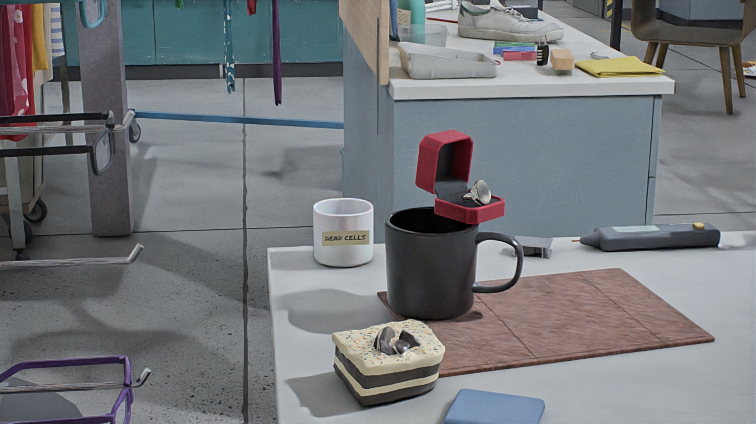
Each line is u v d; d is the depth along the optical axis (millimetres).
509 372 978
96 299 3598
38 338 3307
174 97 6596
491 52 2873
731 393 941
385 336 923
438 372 936
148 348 3242
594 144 2543
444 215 1094
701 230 1288
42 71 3515
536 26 2992
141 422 2819
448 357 999
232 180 4917
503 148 2522
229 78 5052
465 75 2530
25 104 3026
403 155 2500
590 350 1013
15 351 3220
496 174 2537
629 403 923
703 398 932
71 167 5115
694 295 1151
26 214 4328
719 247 1292
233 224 4332
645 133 2549
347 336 950
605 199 2584
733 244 1302
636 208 2599
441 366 981
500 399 903
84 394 2965
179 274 3815
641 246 1277
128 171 4163
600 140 2542
